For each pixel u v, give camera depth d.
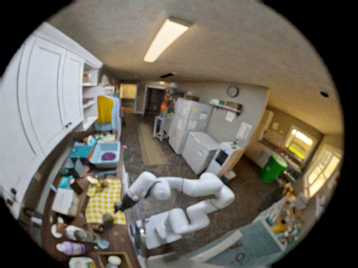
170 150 3.067
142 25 0.375
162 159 2.607
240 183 1.999
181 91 3.937
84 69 0.890
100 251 0.182
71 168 0.591
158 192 0.342
